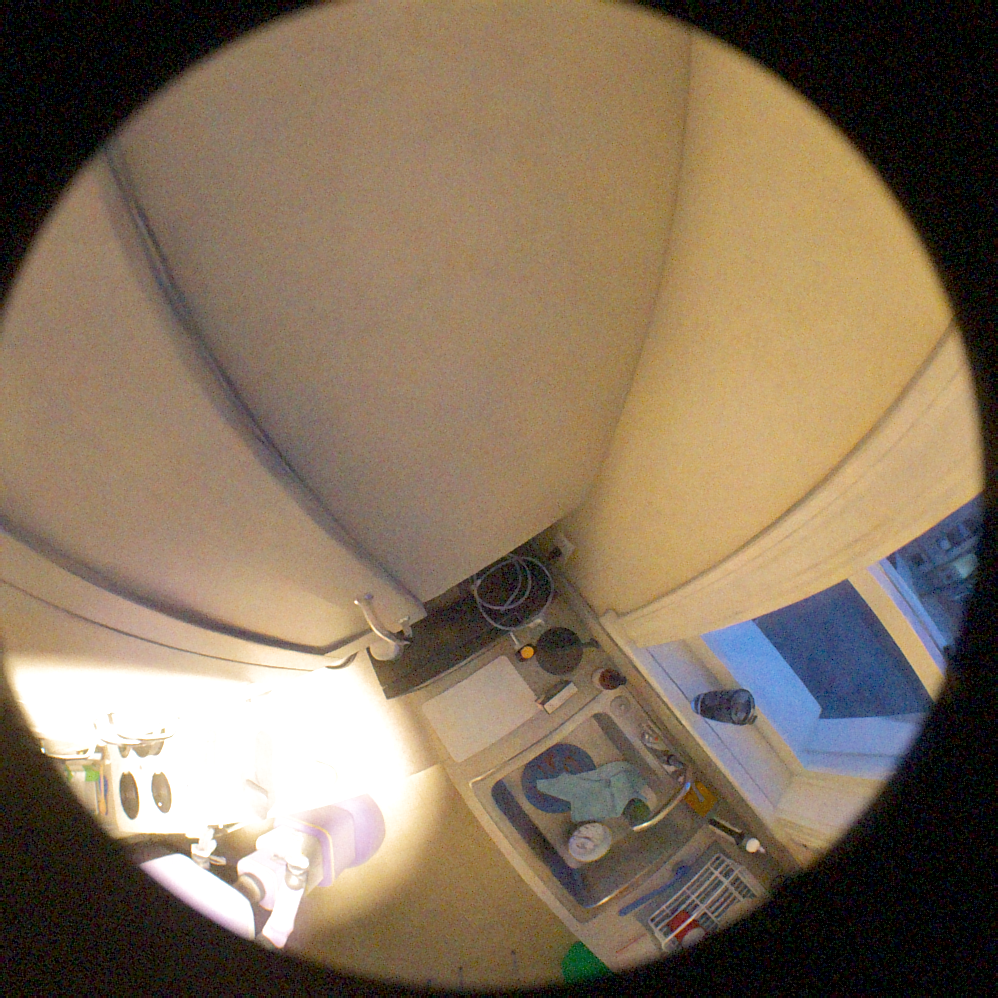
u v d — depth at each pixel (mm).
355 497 172
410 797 828
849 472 84
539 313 149
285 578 150
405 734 533
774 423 147
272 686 269
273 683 263
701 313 165
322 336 96
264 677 235
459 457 205
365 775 439
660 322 209
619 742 524
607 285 157
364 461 157
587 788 461
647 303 193
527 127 57
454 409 170
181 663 128
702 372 196
